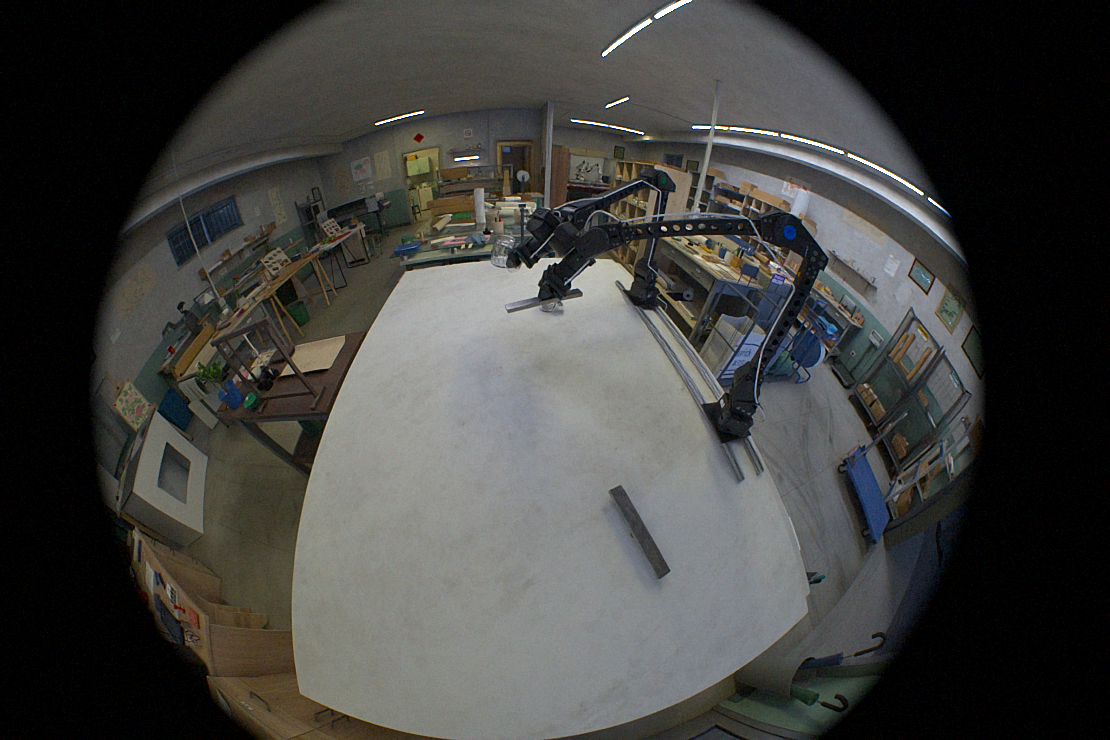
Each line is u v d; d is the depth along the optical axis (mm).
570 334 902
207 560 556
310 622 269
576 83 2018
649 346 876
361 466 547
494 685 263
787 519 442
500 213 2194
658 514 497
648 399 714
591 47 940
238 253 2090
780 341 400
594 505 517
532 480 554
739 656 242
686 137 3476
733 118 1645
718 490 523
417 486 529
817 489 1176
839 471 1216
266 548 858
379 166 4112
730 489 521
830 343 2272
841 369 2072
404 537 450
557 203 5024
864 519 856
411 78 1353
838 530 904
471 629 340
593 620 357
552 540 467
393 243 4434
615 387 741
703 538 449
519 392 720
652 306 1058
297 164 2697
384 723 149
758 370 441
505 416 666
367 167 4021
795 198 2012
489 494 529
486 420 656
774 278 1460
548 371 777
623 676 271
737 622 302
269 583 717
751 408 535
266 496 1086
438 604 367
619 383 752
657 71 1161
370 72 871
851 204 1145
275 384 791
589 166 6918
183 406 1196
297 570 342
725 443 589
